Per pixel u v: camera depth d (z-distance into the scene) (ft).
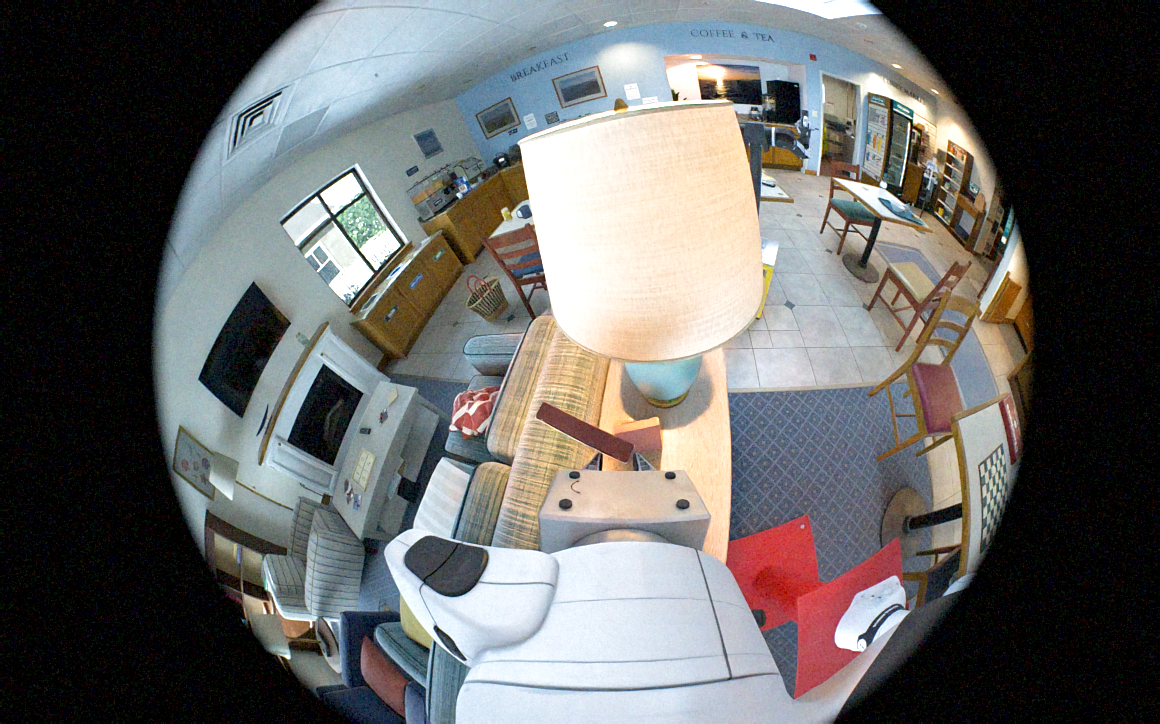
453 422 3.661
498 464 1.910
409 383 7.264
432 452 5.357
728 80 8.081
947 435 1.249
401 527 3.809
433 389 6.714
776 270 5.858
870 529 1.891
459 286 10.274
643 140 0.459
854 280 4.813
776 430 3.676
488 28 3.337
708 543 1.295
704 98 9.535
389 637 1.254
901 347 3.278
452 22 2.222
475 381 4.328
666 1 3.087
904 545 1.210
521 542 1.387
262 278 3.240
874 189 3.462
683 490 0.355
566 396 2.037
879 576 0.568
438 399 6.402
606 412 2.123
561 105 10.056
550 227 0.743
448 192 10.099
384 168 7.109
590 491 0.366
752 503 3.130
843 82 6.682
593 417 2.124
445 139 9.927
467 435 3.482
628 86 8.776
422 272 8.622
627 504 0.327
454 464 3.413
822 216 6.884
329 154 4.385
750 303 0.831
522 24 3.805
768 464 3.400
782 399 3.949
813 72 4.517
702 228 0.599
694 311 0.758
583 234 0.675
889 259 4.706
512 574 0.171
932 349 2.721
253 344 3.028
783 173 10.054
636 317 0.798
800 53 3.959
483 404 3.438
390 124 6.481
